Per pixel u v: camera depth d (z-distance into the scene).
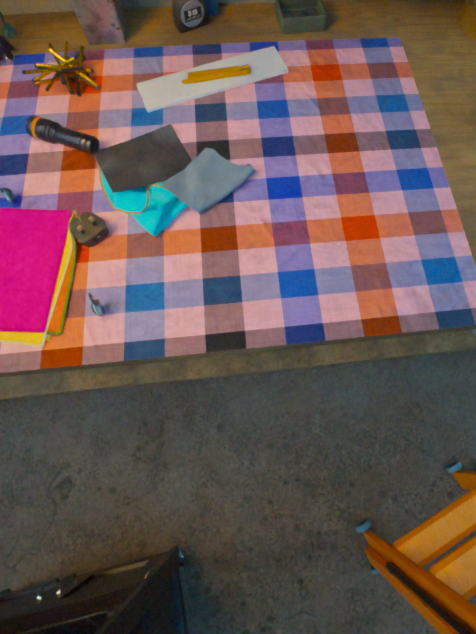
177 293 0.619
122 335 0.591
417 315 0.623
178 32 0.837
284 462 1.369
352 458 1.383
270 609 1.212
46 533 1.259
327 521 1.308
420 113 0.779
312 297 0.626
